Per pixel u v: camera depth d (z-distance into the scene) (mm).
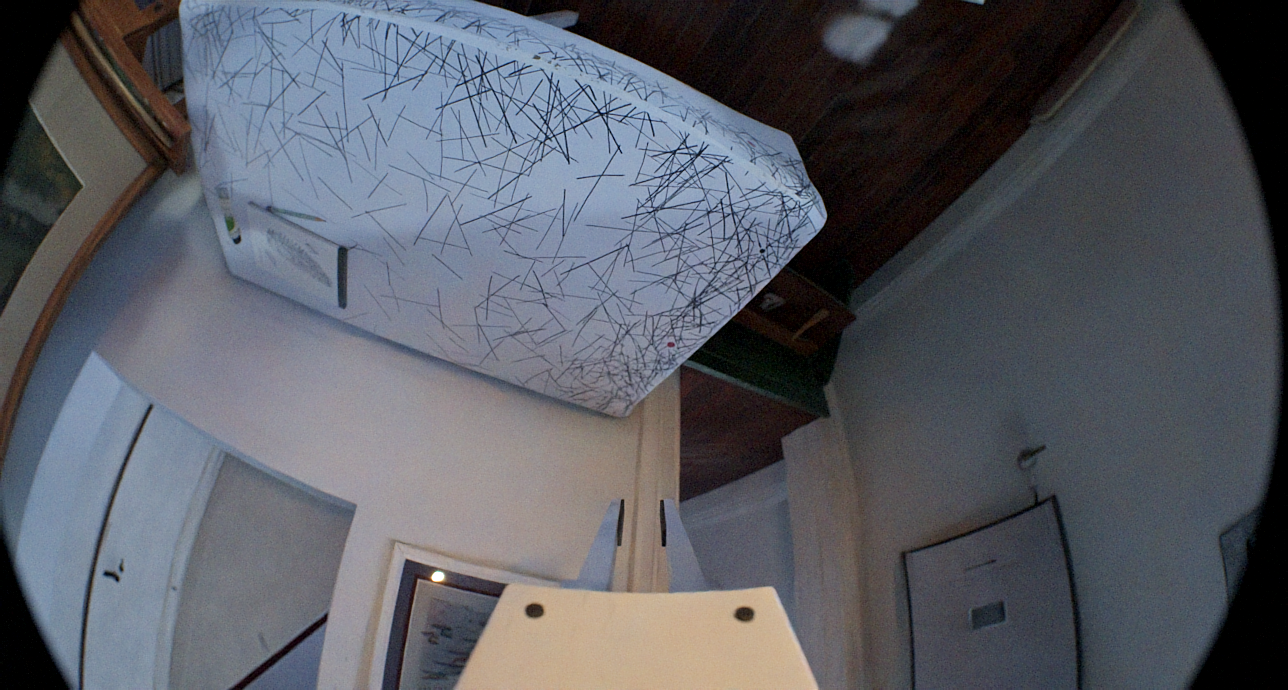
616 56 353
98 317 270
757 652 77
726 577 1526
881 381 1190
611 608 98
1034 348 672
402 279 496
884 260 1271
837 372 1406
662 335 559
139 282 370
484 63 267
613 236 427
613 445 812
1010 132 724
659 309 517
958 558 631
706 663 75
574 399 722
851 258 1291
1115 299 434
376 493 530
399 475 567
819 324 1198
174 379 379
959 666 473
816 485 1103
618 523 173
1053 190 628
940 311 1021
